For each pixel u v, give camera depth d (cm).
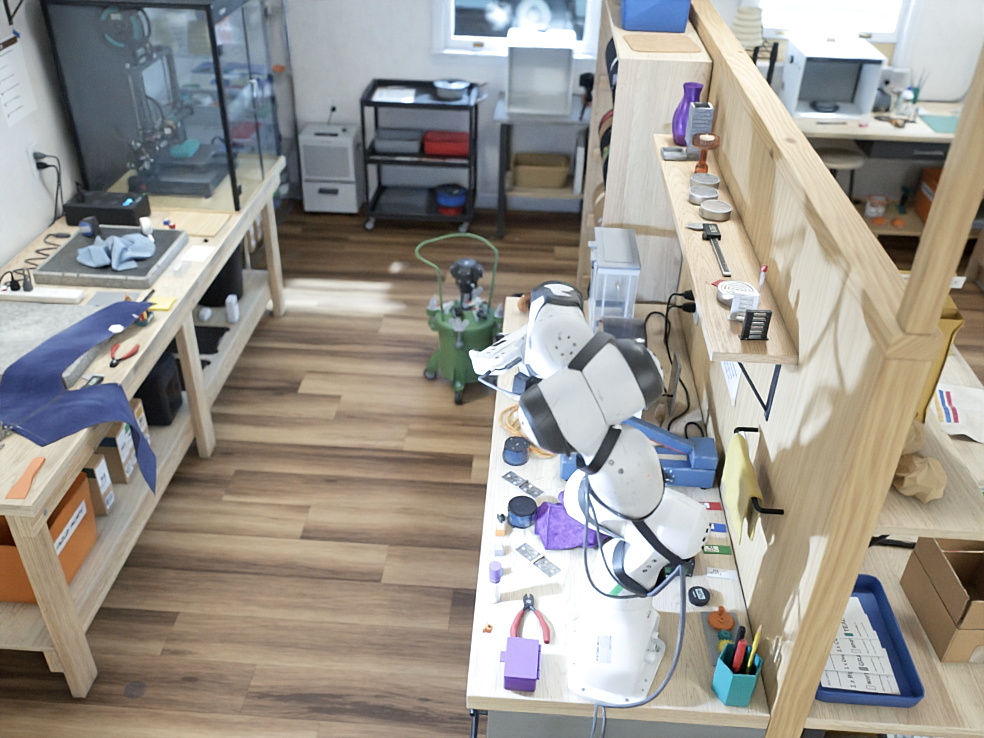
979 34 494.6
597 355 128.7
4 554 249.8
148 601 292.8
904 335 114.6
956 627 164.3
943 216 105.7
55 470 224.9
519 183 525.6
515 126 539.4
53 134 346.7
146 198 350.2
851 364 129.6
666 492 150.0
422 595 297.8
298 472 348.9
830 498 134.7
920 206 517.2
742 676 155.8
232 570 305.1
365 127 545.5
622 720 162.2
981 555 181.7
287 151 557.1
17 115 322.0
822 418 140.9
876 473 127.4
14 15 313.3
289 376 404.4
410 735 254.1
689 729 162.5
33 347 264.3
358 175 543.9
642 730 163.5
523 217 558.5
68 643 250.0
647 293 286.6
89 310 283.2
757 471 177.7
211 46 321.9
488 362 179.0
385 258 506.1
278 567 306.8
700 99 251.6
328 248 515.1
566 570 187.1
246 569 305.6
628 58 246.7
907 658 166.8
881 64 464.4
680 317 277.5
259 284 430.7
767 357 155.1
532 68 514.9
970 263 494.7
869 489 129.1
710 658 168.9
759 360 155.6
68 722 254.9
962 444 226.7
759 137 190.7
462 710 261.4
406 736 253.8
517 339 182.9
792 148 173.0
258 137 374.4
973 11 488.4
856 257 133.2
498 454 218.8
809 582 142.2
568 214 564.1
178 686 265.9
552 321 134.0
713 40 246.3
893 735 200.8
